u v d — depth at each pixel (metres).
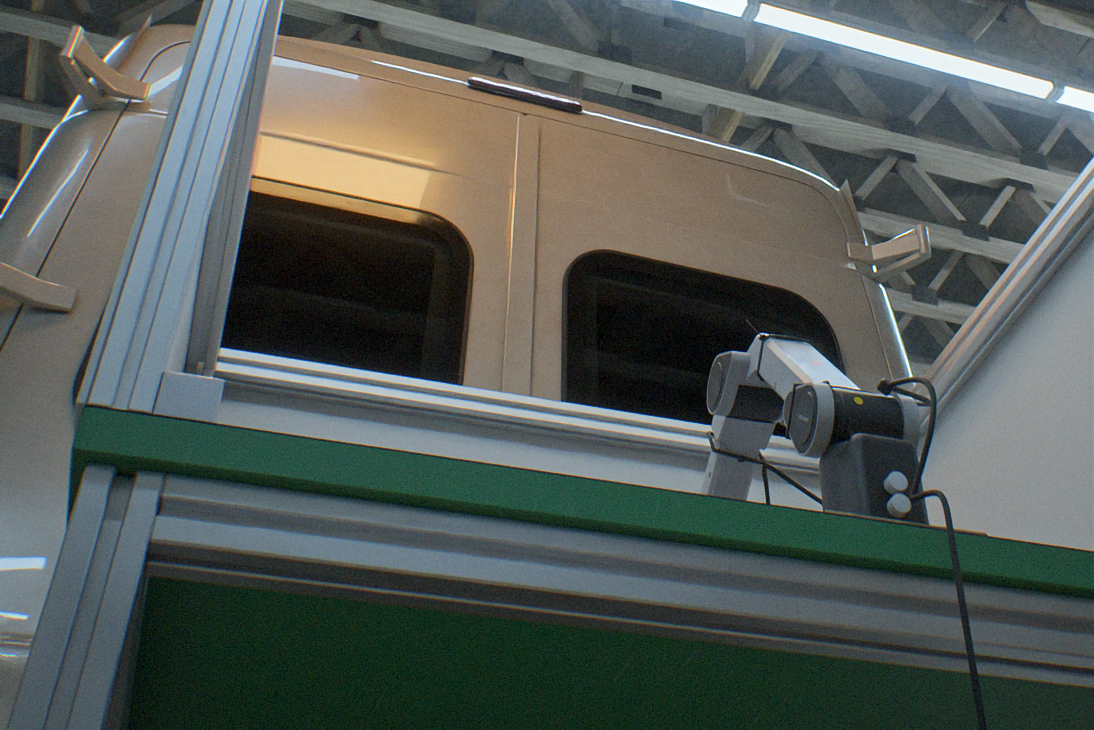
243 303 3.754
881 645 1.041
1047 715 1.254
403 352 3.913
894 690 1.205
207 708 1.186
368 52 3.164
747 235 3.082
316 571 0.925
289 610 1.066
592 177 3.033
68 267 2.417
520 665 1.147
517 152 2.975
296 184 2.700
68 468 2.158
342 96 2.944
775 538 1.026
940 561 1.059
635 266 2.866
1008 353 2.039
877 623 1.018
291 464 0.943
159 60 2.861
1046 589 1.082
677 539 1.009
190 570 0.918
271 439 0.951
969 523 2.044
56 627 0.838
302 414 2.100
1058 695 1.224
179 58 2.876
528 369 2.570
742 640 1.017
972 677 0.960
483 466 0.989
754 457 1.515
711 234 3.033
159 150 1.079
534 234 2.817
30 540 2.065
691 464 2.261
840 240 3.211
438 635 1.104
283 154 2.758
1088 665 1.067
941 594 1.052
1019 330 2.023
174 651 1.109
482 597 0.967
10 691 1.911
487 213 2.835
